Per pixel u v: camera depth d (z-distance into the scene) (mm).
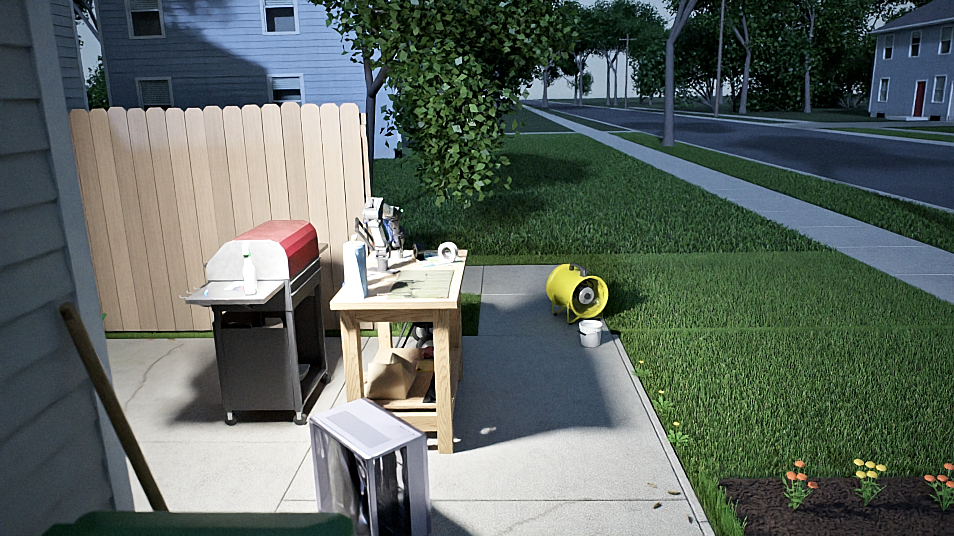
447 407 3371
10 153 1392
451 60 6850
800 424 3614
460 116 7083
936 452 3289
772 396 3954
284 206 4991
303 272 3770
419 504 2715
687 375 4313
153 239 5081
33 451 1453
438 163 6815
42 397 1484
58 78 1543
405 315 3261
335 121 4821
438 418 3388
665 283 6394
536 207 10809
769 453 3374
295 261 3657
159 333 5259
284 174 4931
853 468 3197
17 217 1423
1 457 1364
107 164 4952
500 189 12906
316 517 1354
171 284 5173
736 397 3949
